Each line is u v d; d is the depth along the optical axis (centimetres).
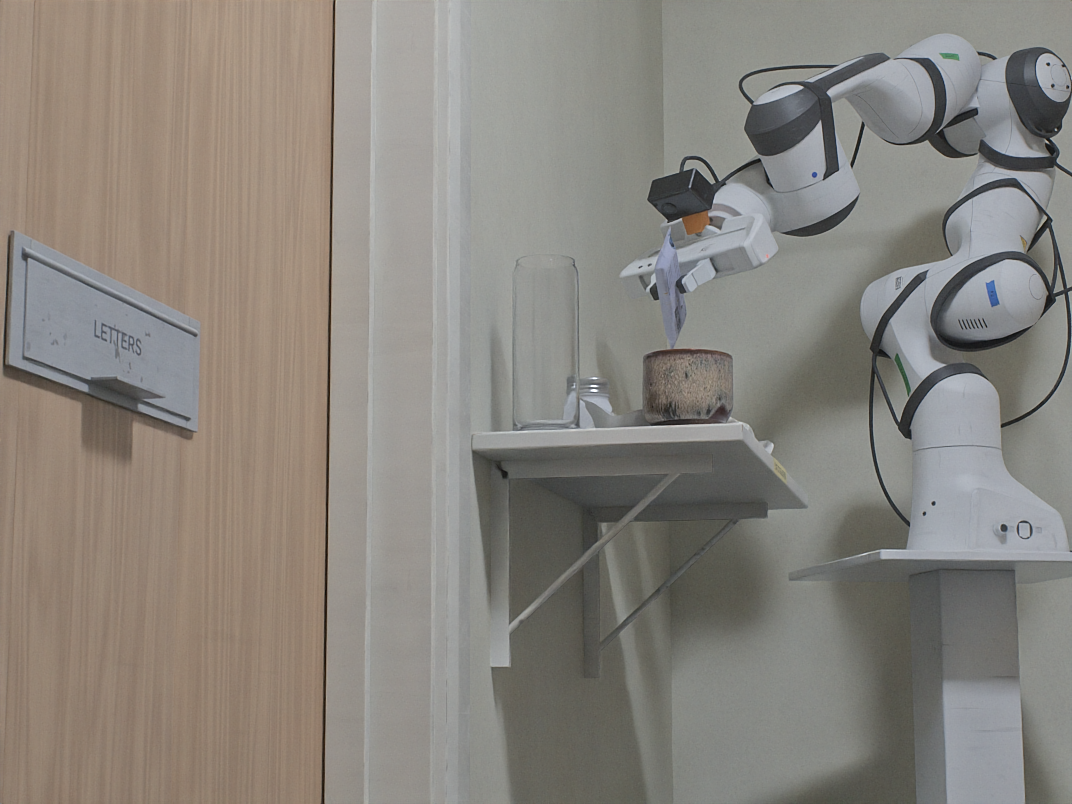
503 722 203.4
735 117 313.6
